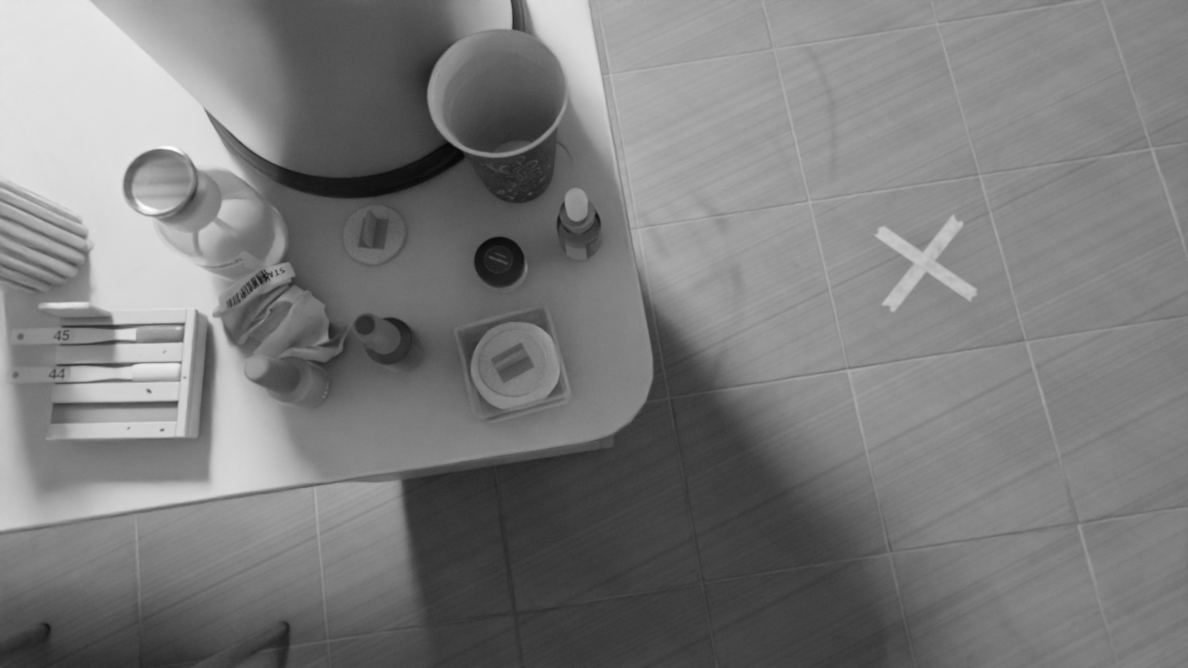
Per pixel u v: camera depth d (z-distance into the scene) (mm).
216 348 520
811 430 1244
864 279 1290
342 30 373
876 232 1306
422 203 535
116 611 1227
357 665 1198
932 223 1305
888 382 1255
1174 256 1279
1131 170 1311
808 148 1340
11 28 574
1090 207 1301
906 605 1186
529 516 1233
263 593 1224
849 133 1342
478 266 499
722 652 1183
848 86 1360
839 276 1293
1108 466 1216
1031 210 1304
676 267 1306
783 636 1184
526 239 527
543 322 515
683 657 1183
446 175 538
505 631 1200
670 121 1359
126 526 1253
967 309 1274
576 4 561
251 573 1231
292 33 362
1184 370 1242
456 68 447
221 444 507
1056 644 1167
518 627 1201
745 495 1228
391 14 383
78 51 568
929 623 1180
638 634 1192
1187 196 1298
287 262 514
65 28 573
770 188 1328
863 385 1255
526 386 480
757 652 1181
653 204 1329
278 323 520
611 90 1375
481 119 502
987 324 1268
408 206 535
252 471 502
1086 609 1176
